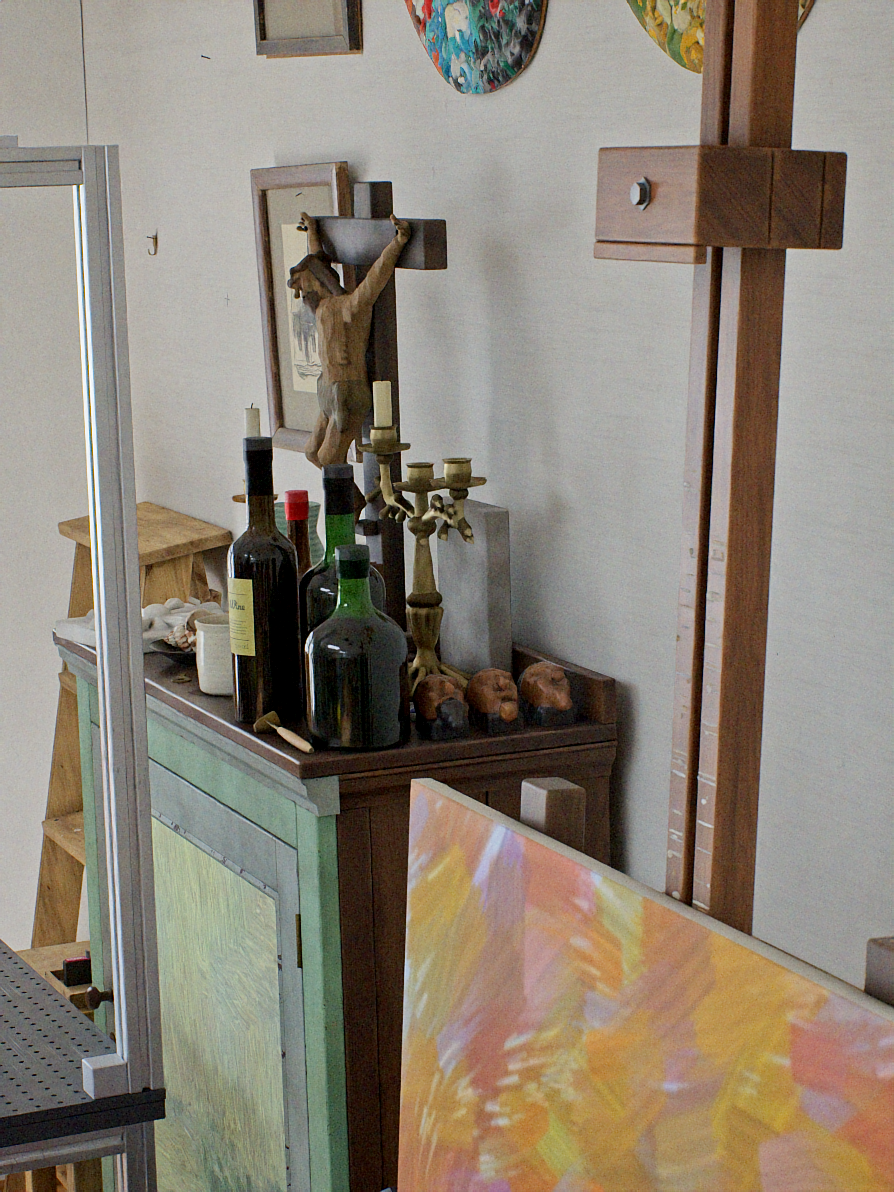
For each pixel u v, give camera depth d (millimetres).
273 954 3127
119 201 2846
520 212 3227
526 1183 2155
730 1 1875
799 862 2764
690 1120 1907
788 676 2750
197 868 3361
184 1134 3515
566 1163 2089
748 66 1846
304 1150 3067
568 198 3107
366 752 2929
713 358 1907
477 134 3317
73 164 2830
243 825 3160
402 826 2981
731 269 1873
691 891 1958
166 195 4436
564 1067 2088
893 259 2508
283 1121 3149
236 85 4083
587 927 2047
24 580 4868
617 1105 2008
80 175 2825
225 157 4158
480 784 3001
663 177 1836
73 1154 2978
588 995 2048
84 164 2825
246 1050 3250
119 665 2914
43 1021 3246
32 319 4810
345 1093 2993
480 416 3382
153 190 4496
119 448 2884
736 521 1884
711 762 1914
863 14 2516
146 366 4617
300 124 3855
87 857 3794
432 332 3494
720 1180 1870
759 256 1864
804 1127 1768
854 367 2585
